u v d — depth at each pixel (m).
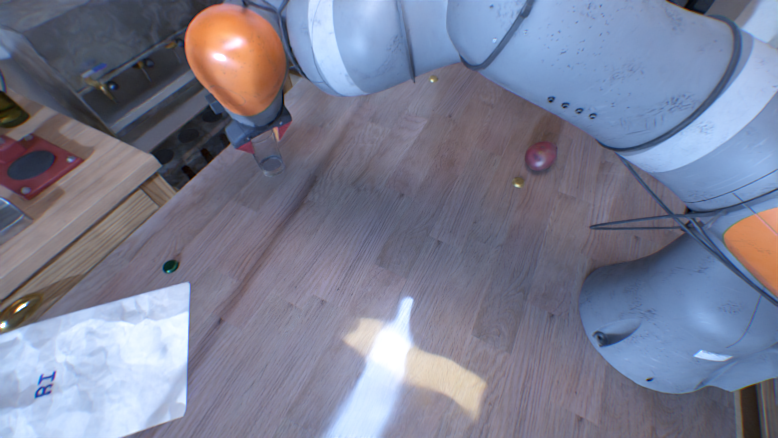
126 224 0.926
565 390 0.576
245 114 0.547
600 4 0.244
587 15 0.246
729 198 0.312
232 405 0.564
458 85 1.052
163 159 1.361
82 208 0.807
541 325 0.637
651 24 0.255
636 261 0.592
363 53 0.365
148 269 0.702
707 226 0.322
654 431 0.544
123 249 0.729
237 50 0.425
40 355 0.608
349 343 0.619
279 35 0.492
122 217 0.909
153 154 1.380
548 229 0.757
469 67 0.320
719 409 0.562
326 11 0.360
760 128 0.278
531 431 0.543
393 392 0.574
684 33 0.263
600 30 0.250
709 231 0.462
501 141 0.914
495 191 0.817
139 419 0.552
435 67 0.422
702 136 0.293
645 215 0.778
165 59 1.467
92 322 0.640
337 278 0.691
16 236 0.764
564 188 0.822
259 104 0.517
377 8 0.350
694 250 0.472
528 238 0.744
